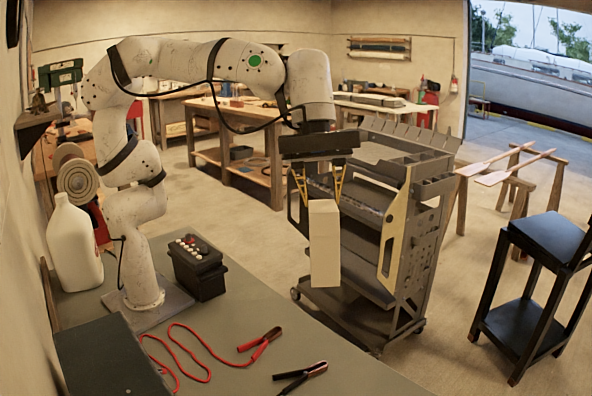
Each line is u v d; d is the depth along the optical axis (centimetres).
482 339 176.3
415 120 698.2
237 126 443.5
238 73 55.5
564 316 180.6
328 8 773.4
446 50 600.4
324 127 60.0
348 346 79.0
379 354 160.7
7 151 70.8
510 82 937.5
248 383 68.0
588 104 742.6
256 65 54.8
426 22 611.9
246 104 384.7
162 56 62.1
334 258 54.7
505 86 958.4
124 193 78.8
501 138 695.8
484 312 167.0
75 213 89.8
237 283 102.7
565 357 147.4
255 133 667.1
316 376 70.3
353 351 77.3
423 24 618.3
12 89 96.9
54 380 43.6
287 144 54.3
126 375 44.4
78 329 51.9
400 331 172.0
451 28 577.1
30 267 69.4
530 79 875.9
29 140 104.0
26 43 207.0
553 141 720.0
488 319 168.4
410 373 159.7
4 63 72.2
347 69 794.3
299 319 88.4
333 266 54.9
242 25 646.3
